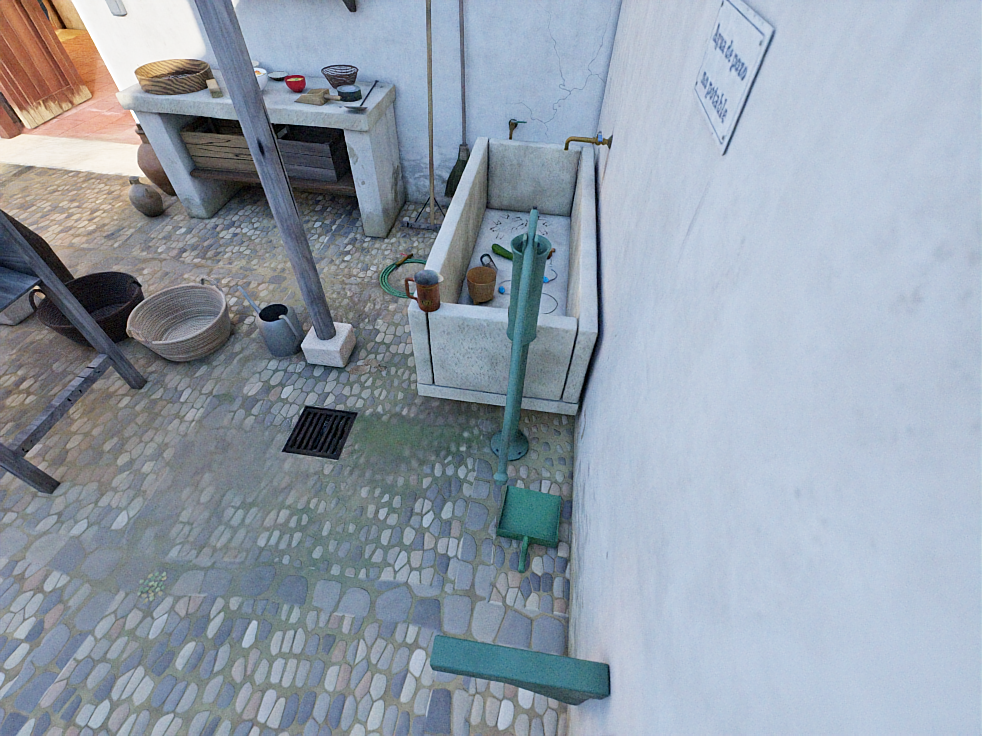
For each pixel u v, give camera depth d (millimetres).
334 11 2602
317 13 2621
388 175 2969
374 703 1393
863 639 323
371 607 1571
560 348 1661
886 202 353
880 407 334
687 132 909
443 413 2131
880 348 341
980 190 278
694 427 683
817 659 366
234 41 1320
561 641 1519
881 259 351
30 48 4015
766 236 536
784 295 482
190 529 1732
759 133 588
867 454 341
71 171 3593
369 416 2107
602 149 2408
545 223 2842
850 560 345
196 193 3040
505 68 2693
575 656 1380
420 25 2594
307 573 1639
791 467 433
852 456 356
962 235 286
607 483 1243
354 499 1833
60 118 4279
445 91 2832
